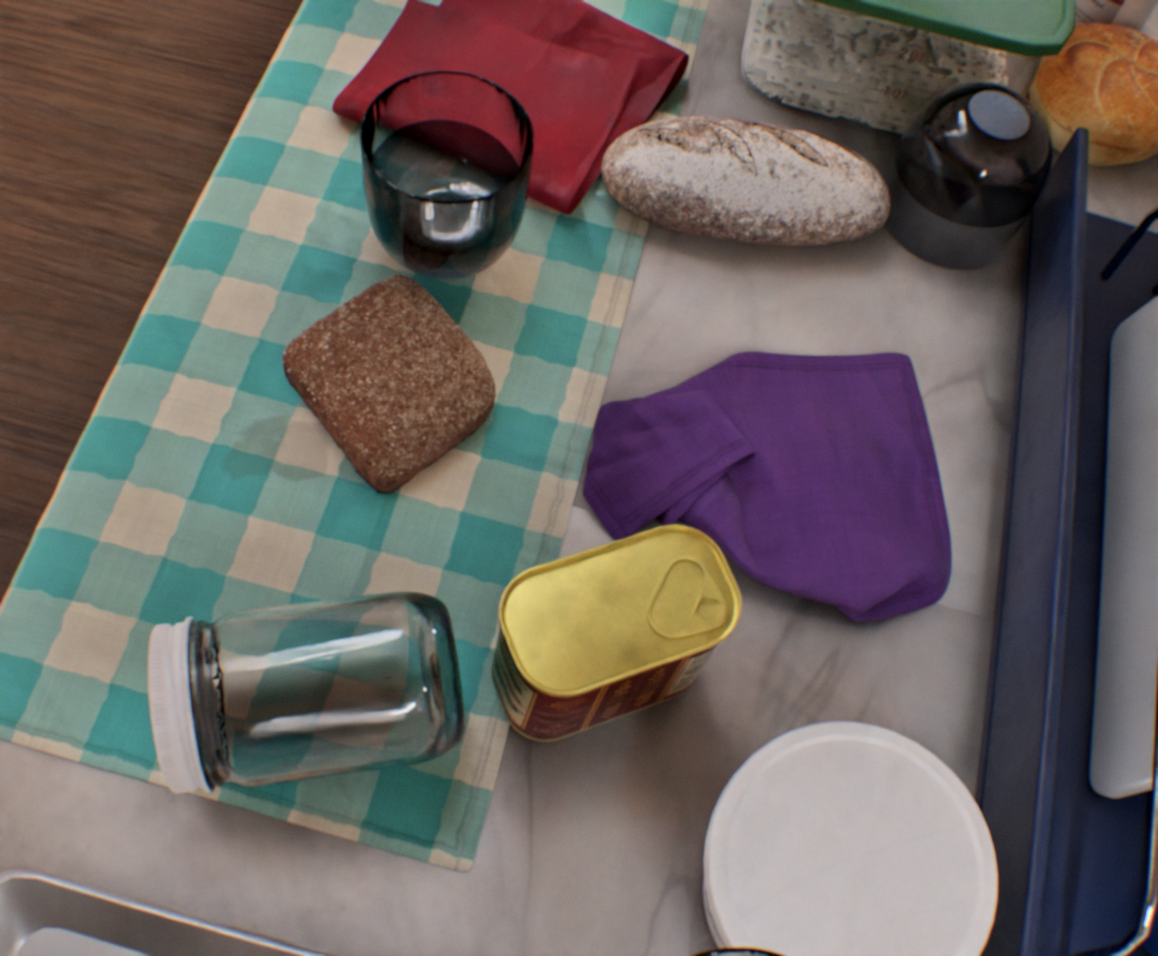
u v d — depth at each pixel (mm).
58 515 604
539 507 630
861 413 675
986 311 717
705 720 590
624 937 541
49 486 1588
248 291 670
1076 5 802
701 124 689
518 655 509
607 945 539
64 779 546
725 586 535
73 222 1776
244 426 634
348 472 628
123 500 609
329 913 533
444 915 538
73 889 502
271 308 667
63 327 1695
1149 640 573
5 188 1791
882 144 768
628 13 796
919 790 504
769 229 693
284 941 505
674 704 592
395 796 558
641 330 686
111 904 503
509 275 692
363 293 651
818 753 507
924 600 627
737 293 704
